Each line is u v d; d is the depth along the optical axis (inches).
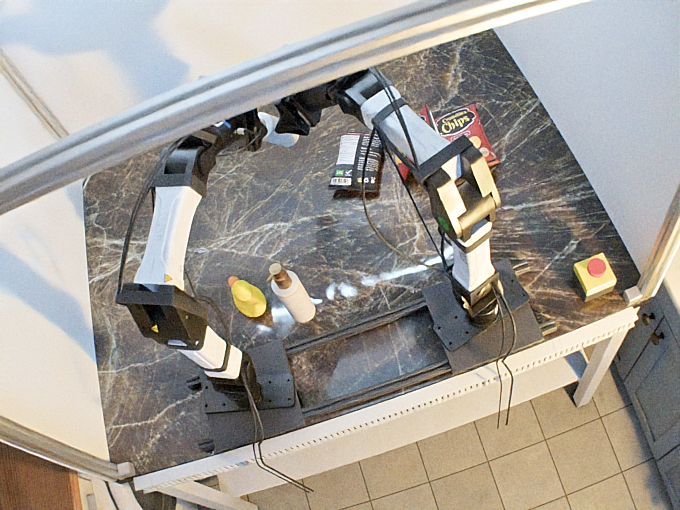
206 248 61.61
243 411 52.06
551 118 60.33
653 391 67.24
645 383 69.32
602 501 74.20
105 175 69.23
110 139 20.66
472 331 50.77
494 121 61.52
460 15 20.18
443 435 83.21
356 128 64.56
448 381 50.87
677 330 55.51
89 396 54.41
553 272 53.06
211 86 20.97
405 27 20.16
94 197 68.07
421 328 53.35
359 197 60.62
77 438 49.42
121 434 54.35
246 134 45.94
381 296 55.47
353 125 64.82
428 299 53.30
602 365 65.34
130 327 59.32
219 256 60.87
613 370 81.90
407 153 39.68
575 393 79.06
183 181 39.37
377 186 60.78
